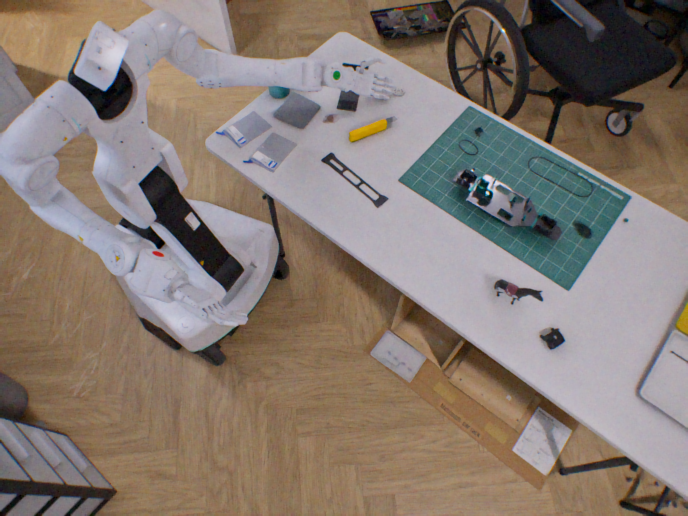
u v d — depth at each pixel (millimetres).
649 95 2723
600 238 1443
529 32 2128
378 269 1401
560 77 2059
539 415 1919
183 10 2840
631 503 1780
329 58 1804
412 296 1363
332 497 1793
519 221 1431
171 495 1797
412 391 1970
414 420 1918
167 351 2050
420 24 2980
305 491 1802
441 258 1417
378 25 2987
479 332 1313
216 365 1956
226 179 2462
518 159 1580
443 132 1635
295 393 1968
